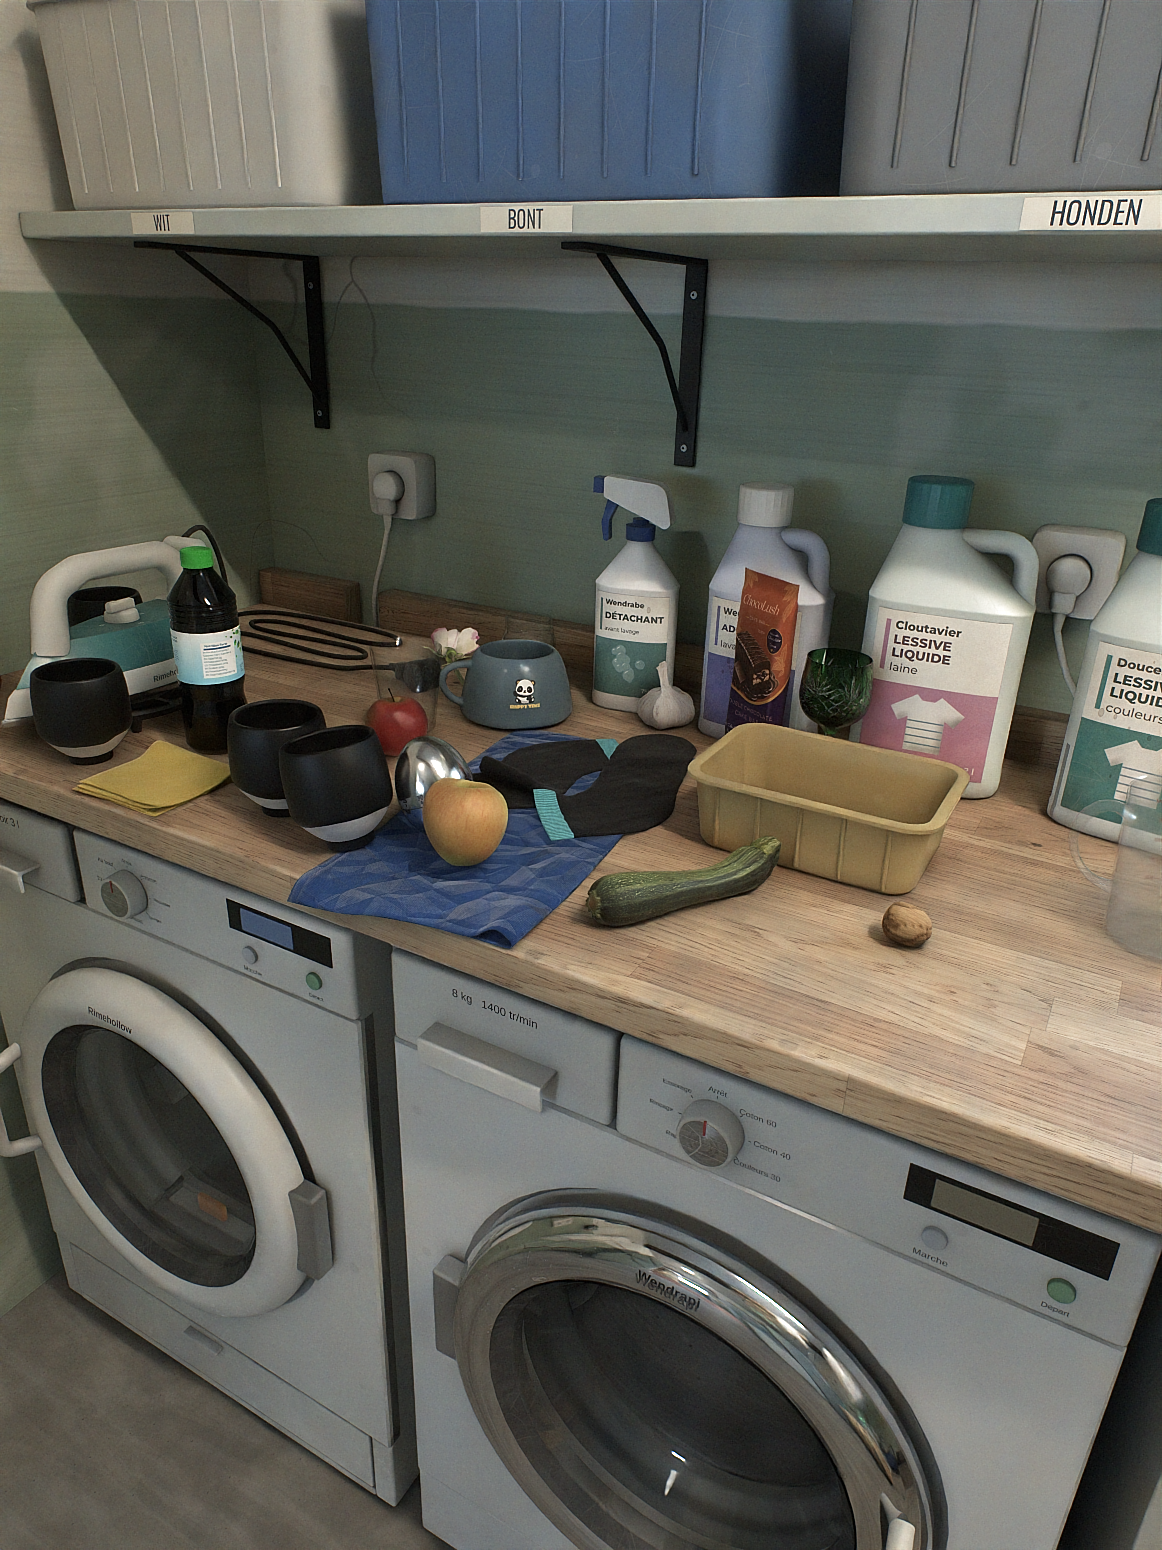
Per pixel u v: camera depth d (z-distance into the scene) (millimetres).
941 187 727
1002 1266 684
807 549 1032
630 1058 785
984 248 822
